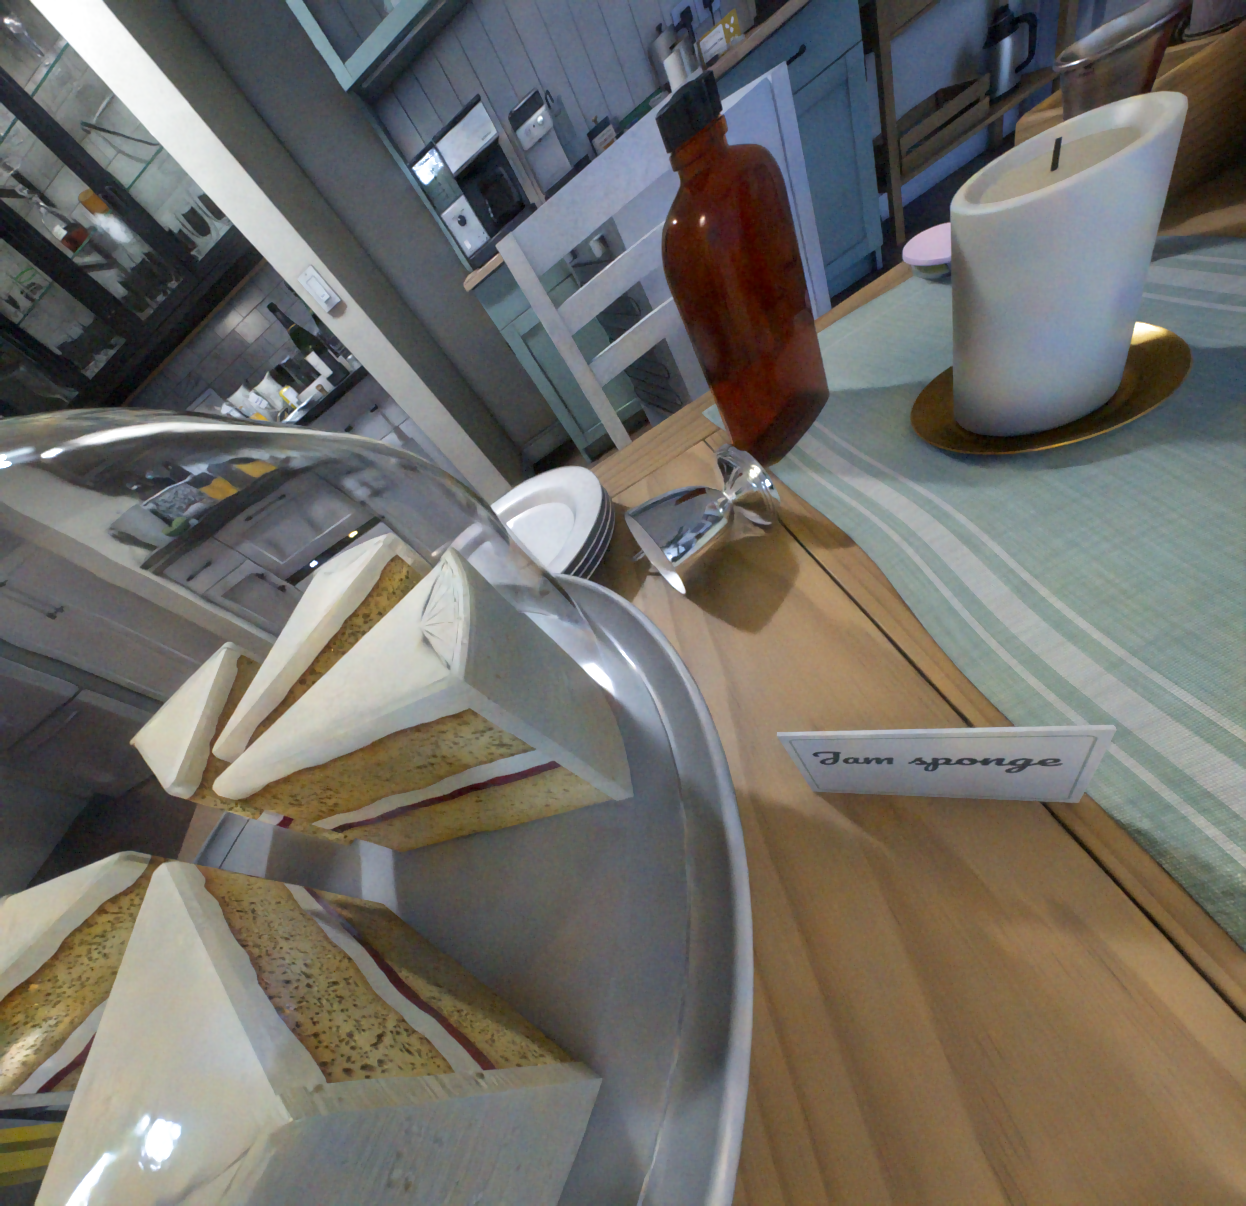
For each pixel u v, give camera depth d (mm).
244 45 1556
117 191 1514
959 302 224
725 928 94
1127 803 149
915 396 312
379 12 1536
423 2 1355
